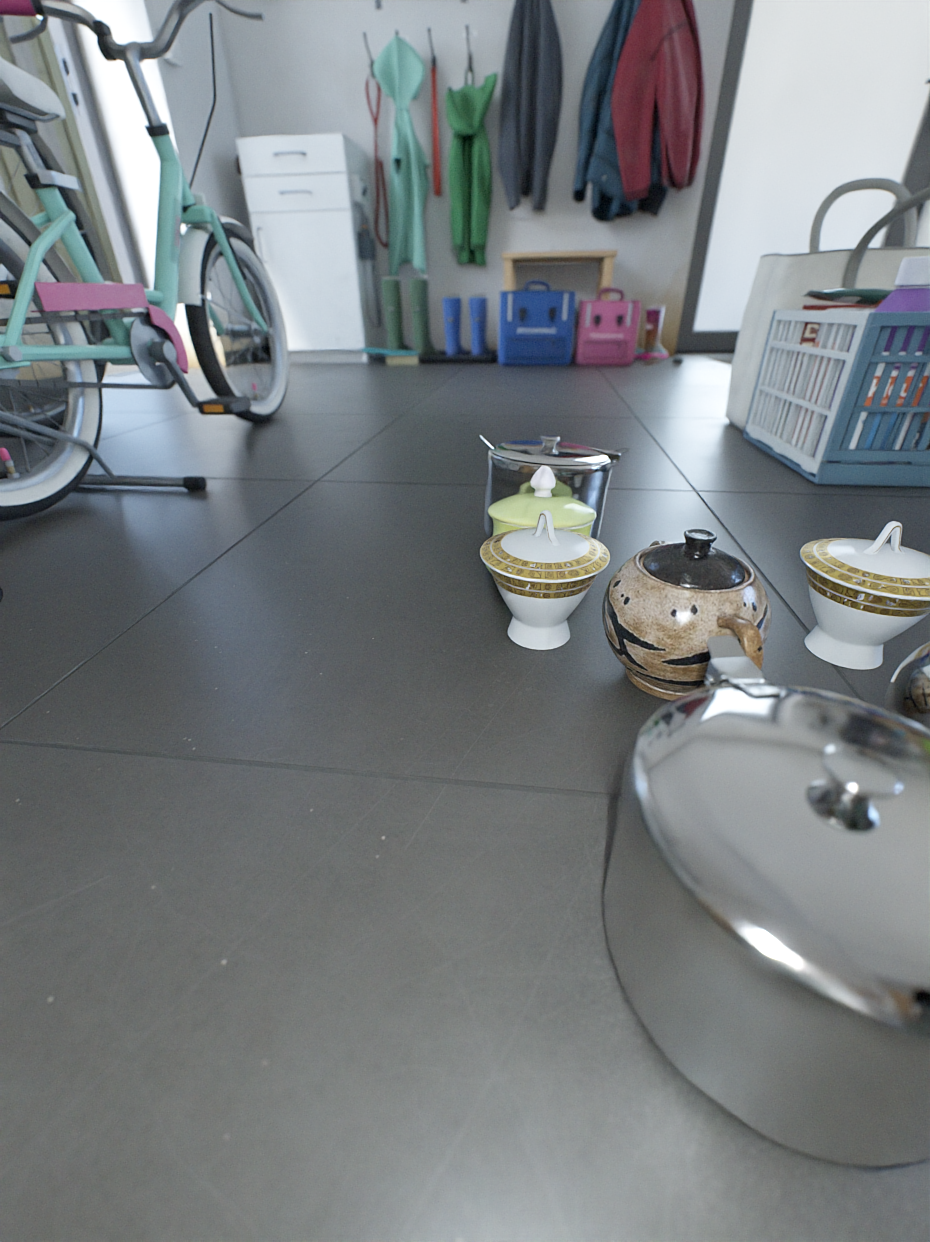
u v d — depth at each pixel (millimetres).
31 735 357
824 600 397
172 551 625
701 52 2142
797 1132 163
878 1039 129
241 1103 191
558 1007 216
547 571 383
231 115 2464
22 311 646
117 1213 168
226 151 2442
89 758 339
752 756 189
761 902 146
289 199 2344
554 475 530
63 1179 175
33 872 270
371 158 2520
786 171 2510
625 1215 166
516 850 278
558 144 2409
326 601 515
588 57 2253
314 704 382
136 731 360
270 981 225
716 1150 179
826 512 714
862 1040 131
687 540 346
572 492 541
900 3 2201
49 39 3265
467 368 2376
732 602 324
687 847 163
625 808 194
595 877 264
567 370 2258
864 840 159
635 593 346
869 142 2423
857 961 133
